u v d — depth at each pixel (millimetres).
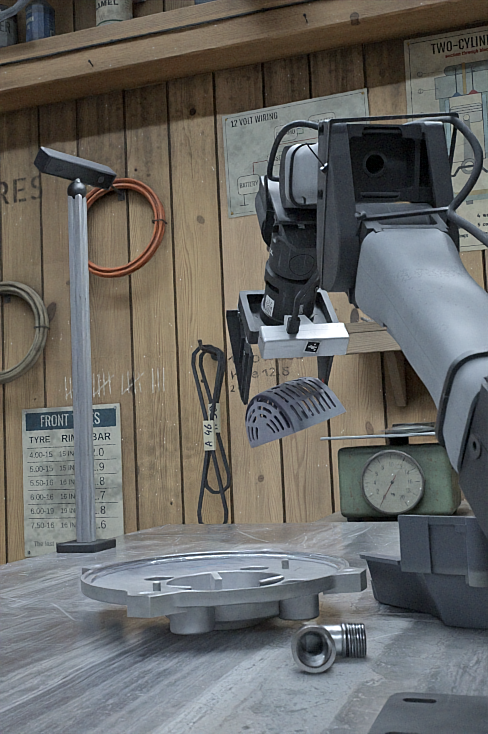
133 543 1211
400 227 558
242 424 2345
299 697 449
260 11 2263
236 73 2428
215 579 674
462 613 587
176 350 2426
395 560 634
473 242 2179
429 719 374
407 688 456
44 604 758
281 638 586
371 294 546
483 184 2180
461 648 536
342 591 612
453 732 356
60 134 2599
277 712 426
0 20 2437
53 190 2592
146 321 2461
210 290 2404
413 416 2198
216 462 2267
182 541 1208
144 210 2489
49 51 2471
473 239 2179
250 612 601
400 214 565
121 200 2512
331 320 918
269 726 405
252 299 945
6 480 2578
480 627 581
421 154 624
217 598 565
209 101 2447
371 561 685
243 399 962
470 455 406
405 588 656
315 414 907
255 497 2318
